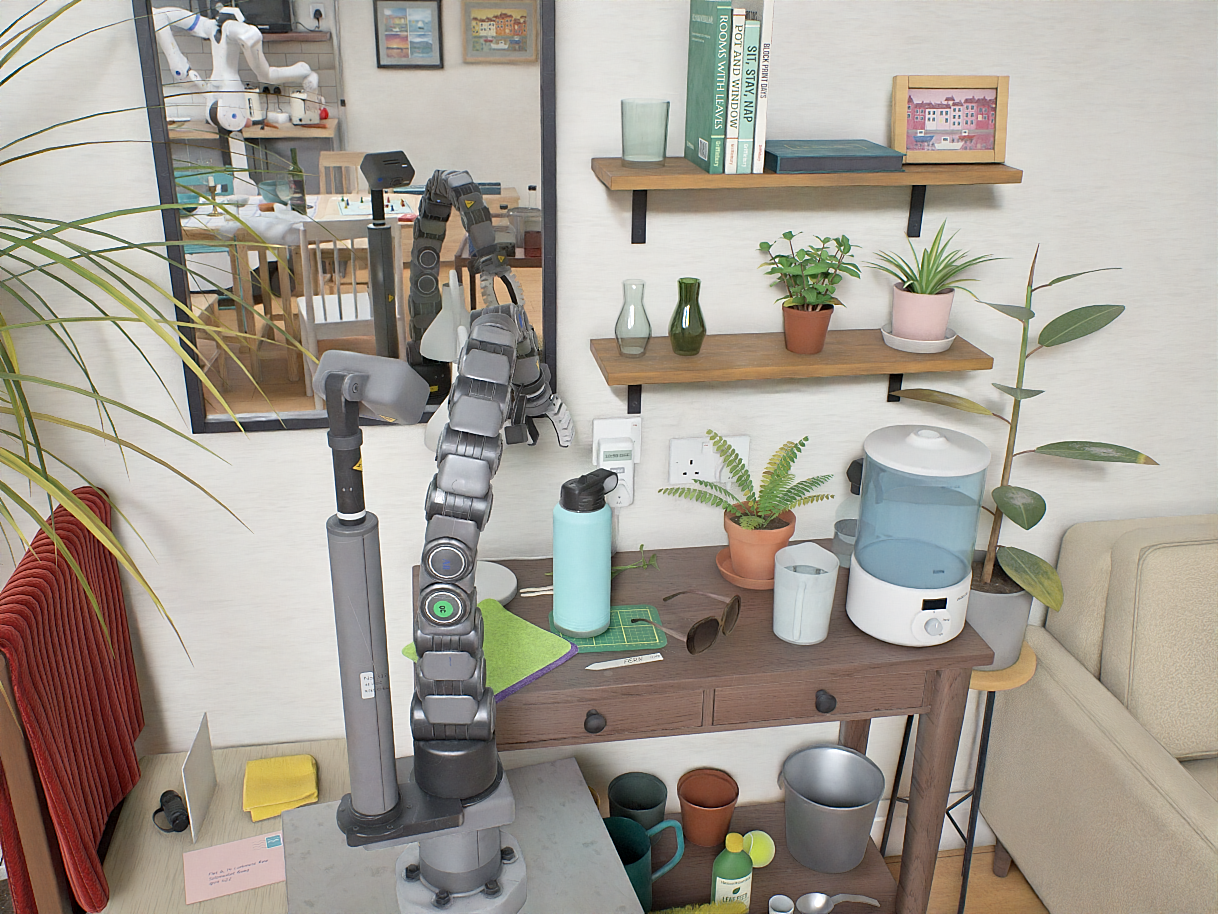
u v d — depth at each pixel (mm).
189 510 1924
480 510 1182
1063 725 2026
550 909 1409
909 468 1655
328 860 1483
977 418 2098
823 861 2105
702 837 2169
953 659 1750
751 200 1868
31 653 1487
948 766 1868
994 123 1757
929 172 1700
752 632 1810
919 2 1785
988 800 2320
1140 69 1885
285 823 1546
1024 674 2025
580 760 2261
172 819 1838
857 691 1793
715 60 1594
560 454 1992
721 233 1882
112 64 1639
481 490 1180
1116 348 2086
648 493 2050
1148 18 1854
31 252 1722
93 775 1729
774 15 1758
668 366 1781
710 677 1692
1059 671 2082
